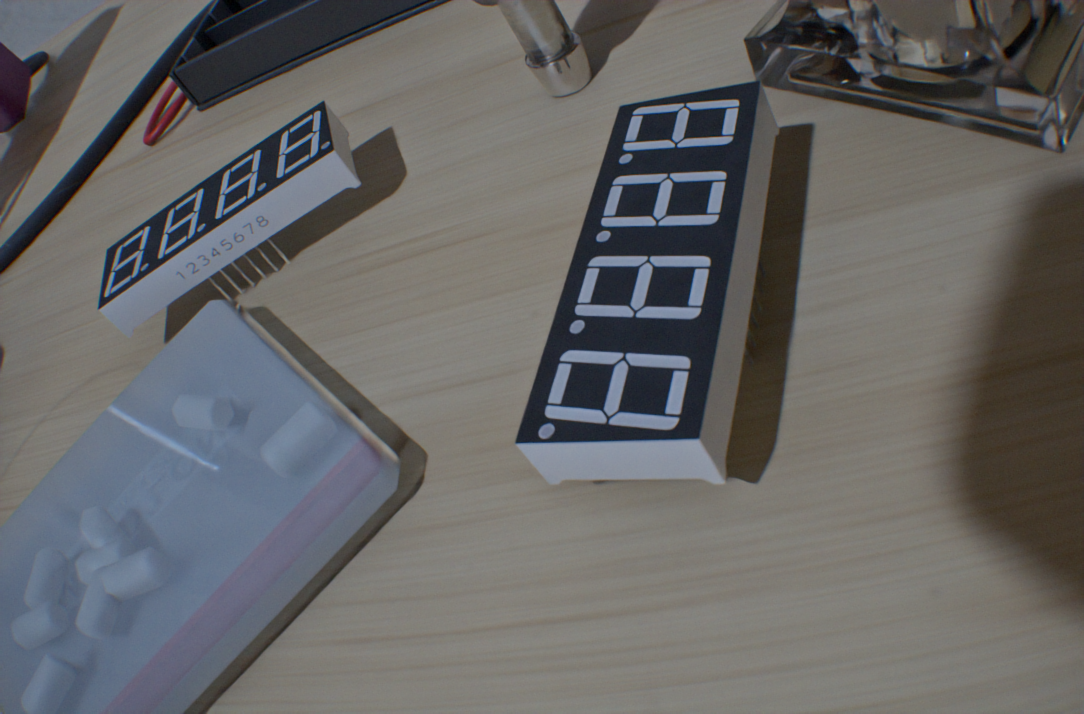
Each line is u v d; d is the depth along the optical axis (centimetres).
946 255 10.1
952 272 10.0
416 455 11.9
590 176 13.9
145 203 20.9
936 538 8.2
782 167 12.2
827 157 12.0
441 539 10.9
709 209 10.1
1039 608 7.3
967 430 8.7
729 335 9.3
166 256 15.3
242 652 11.1
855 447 9.2
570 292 10.3
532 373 11.9
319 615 10.9
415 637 10.1
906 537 8.4
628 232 10.5
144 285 15.3
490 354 12.5
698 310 9.3
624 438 8.7
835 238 11.1
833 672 7.9
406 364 13.1
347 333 14.1
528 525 10.4
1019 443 8.4
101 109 27.7
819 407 9.7
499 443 11.4
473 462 11.4
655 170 10.9
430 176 15.9
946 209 10.5
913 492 8.6
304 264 15.9
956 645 7.5
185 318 16.7
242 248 15.5
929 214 10.6
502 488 10.9
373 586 10.8
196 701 10.8
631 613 9.2
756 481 9.5
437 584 10.5
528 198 14.2
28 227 23.1
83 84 31.0
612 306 9.9
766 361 10.4
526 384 11.8
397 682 9.8
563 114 15.3
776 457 9.6
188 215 15.9
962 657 7.4
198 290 17.1
